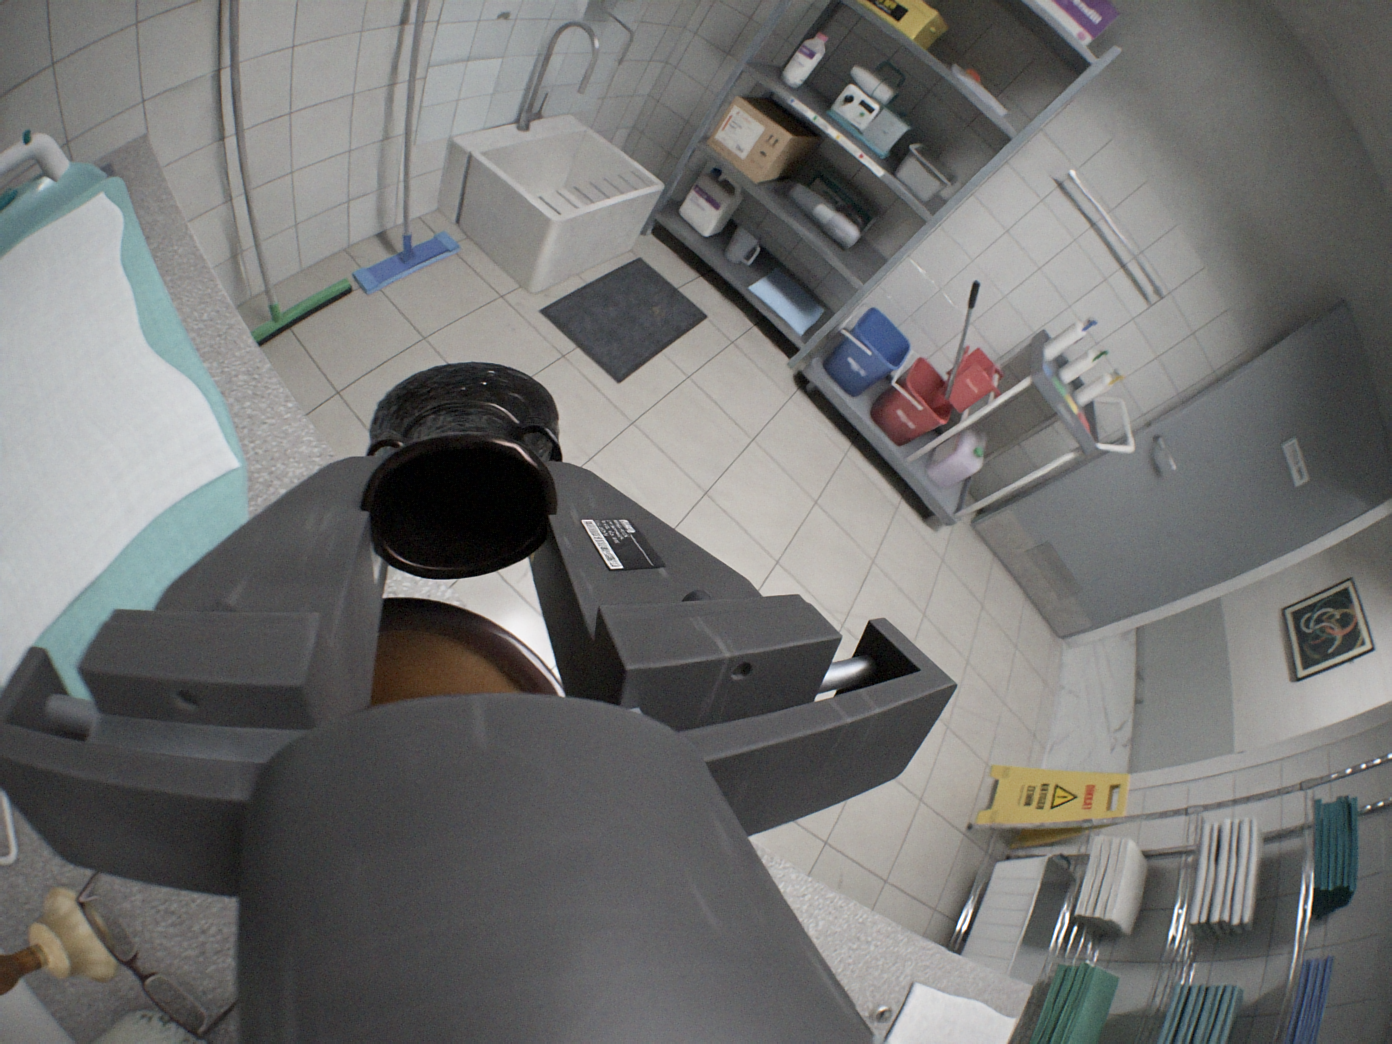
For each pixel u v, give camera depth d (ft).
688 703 0.216
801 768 0.218
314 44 2.102
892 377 7.371
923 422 6.276
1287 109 1.964
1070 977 2.708
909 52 4.406
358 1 2.058
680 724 0.220
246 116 2.114
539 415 0.568
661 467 5.322
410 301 4.600
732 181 6.067
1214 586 5.613
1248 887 1.920
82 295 0.578
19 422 0.415
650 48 5.392
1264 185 2.786
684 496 5.315
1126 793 4.239
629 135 7.084
